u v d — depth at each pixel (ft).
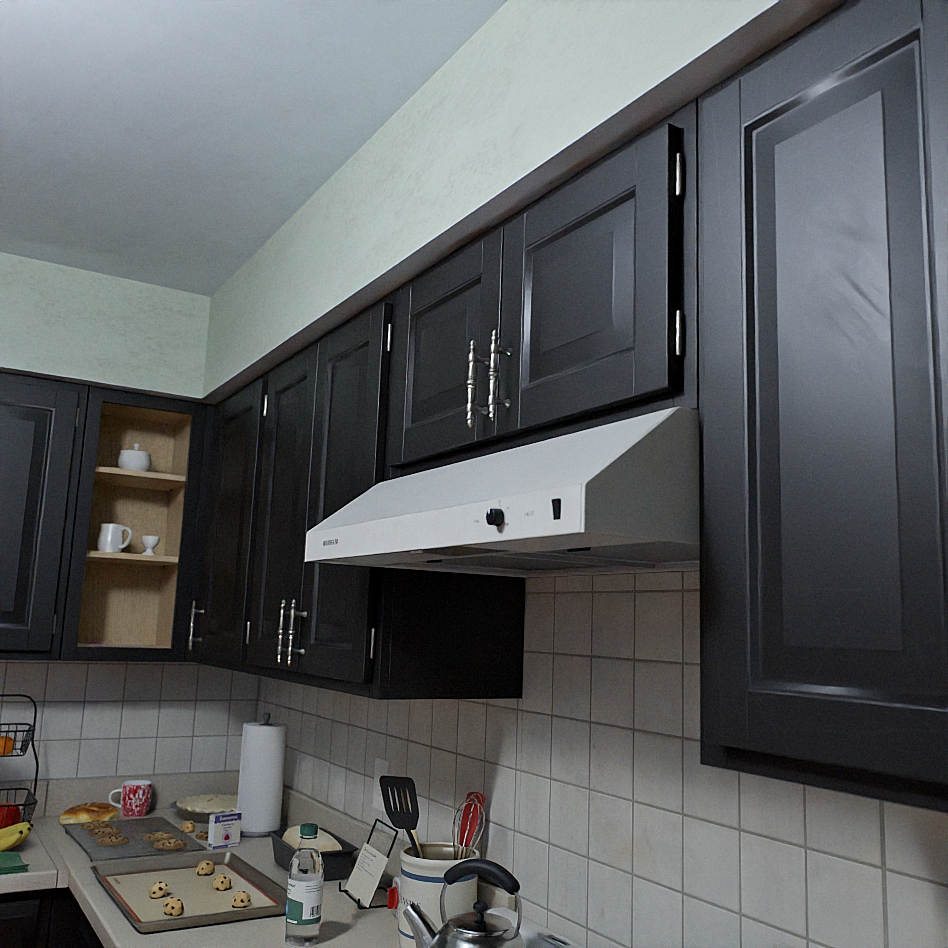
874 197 2.747
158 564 9.338
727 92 3.326
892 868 3.564
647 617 4.898
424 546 3.953
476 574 5.722
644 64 3.583
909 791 2.499
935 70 2.615
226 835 7.798
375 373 5.691
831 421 2.784
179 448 9.552
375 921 6.029
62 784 8.817
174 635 8.614
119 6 4.741
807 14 3.078
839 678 2.678
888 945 3.544
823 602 2.733
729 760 3.042
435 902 5.435
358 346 5.995
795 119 3.064
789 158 3.048
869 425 2.670
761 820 4.116
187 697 9.572
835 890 3.761
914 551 2.514
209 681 9.708
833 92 2.949
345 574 5.738
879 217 2.724
